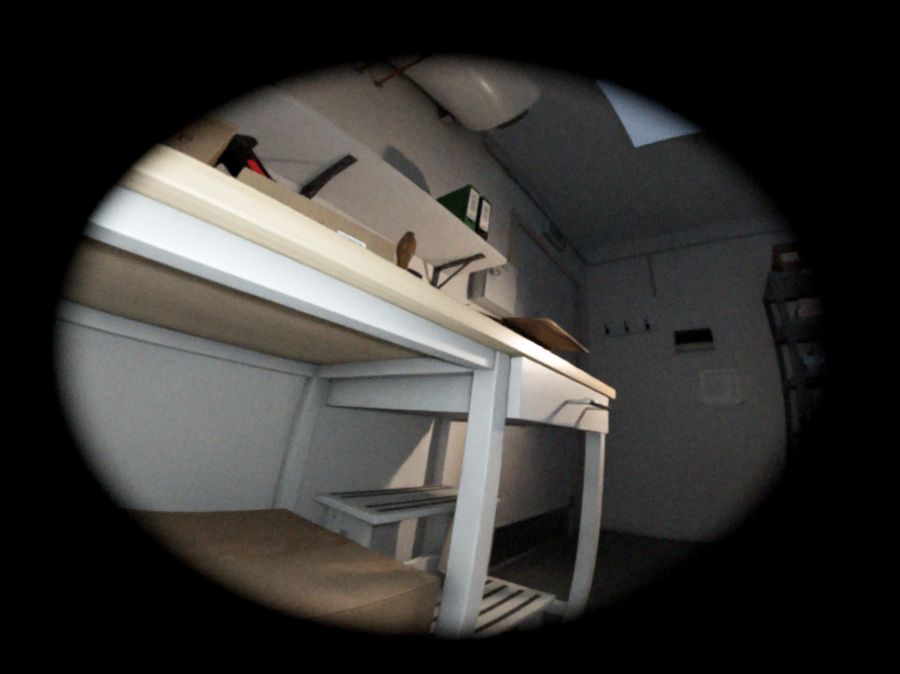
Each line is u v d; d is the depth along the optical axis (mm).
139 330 471
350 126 928
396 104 1115
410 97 1191
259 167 565
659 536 1665
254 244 214
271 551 339
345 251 243
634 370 2174
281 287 226
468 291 1290
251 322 421
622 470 1965
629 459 1969
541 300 1852
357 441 812
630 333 2270
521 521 1365
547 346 903
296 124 582
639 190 1983
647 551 1434
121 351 482
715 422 1761
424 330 334
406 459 925
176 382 541
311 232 222
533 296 1774
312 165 702
